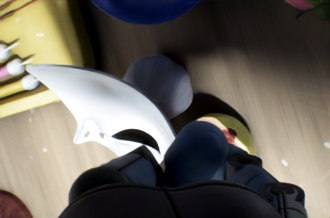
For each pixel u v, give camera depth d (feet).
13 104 1.612
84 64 1.422
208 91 1.307
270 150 1.248
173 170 0.710
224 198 0.476
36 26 1.577
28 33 1.603
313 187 1.208
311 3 1.019
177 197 0.482
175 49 1.333
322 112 1.158
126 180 0.546
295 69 1.170
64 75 1.155
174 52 1.337
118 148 1.445
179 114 1.370
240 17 1.216
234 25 1.228
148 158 0.688
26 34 1.608
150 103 1.129
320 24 1.118
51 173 1.698
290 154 1.222
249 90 1.244
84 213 0.471
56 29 1.534
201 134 0.690
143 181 0.595
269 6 1.171
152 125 1.259
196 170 0.696
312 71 1.150
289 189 0.723
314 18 1.122
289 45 1.166
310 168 1.202
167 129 1.140
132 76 1.231
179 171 0.705
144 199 0.475
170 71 1.231
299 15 1.051
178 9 1.212
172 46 1.336
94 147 1.566
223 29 1.246
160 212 0.462
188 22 1.295
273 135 1.235
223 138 0.703
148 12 1.256
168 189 0.498
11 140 1.774
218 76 1.282
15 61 1.611
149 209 0.464
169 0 1.250
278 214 0.498
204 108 1.324
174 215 0.461
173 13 1.203
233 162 0.821
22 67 1.620
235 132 1.196
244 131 1.210
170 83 1.225
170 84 1.225
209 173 0.706
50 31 1.549
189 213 0.464
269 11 1.174
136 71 1.230
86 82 1.191
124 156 0.643
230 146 0.860
